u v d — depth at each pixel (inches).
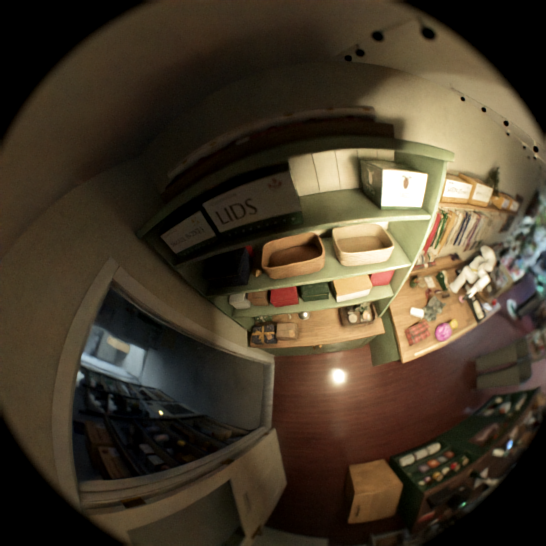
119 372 67.75
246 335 51.77
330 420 42.59
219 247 20.63
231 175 11.13
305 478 21.51
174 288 25.80
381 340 45.24
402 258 20.73
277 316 53.37
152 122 7.43
